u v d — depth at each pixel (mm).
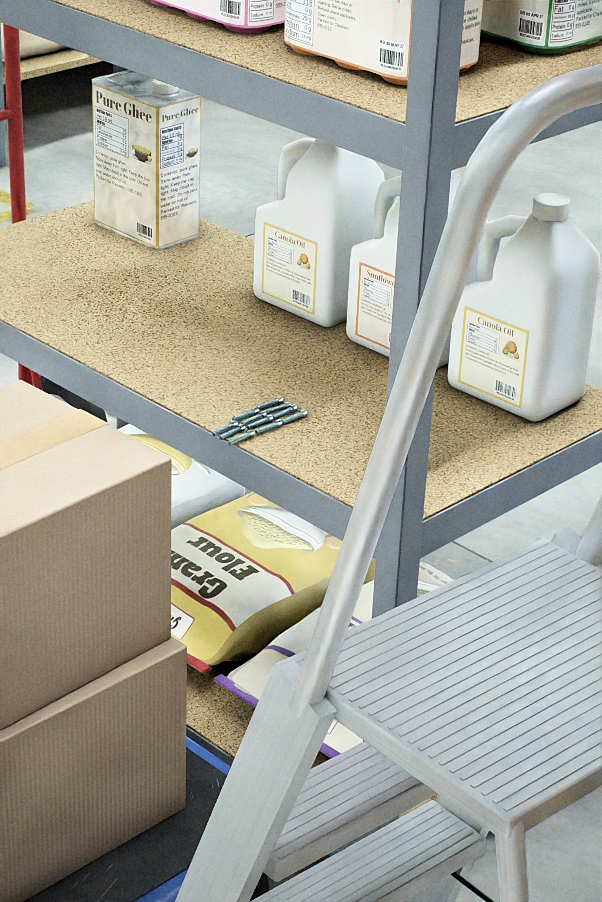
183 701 2165
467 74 1983
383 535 2055
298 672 1453
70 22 2165
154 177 2655
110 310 2518
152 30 2084
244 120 5001
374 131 1868
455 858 1859
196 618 2544
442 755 1374
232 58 2002
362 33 1936
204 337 2454
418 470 2011
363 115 1871
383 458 1268
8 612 1920
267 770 1495
